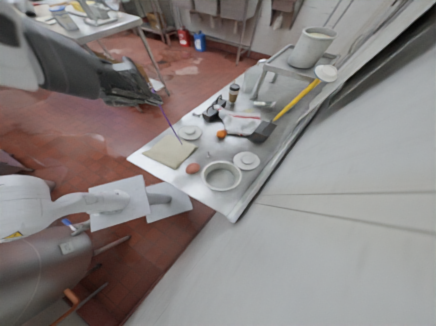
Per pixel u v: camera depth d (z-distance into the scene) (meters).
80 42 0.923
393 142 0.130
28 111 1.727
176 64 2.282
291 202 0.208
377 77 0.291
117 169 1.356
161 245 1.054
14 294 0.442
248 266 0.179
